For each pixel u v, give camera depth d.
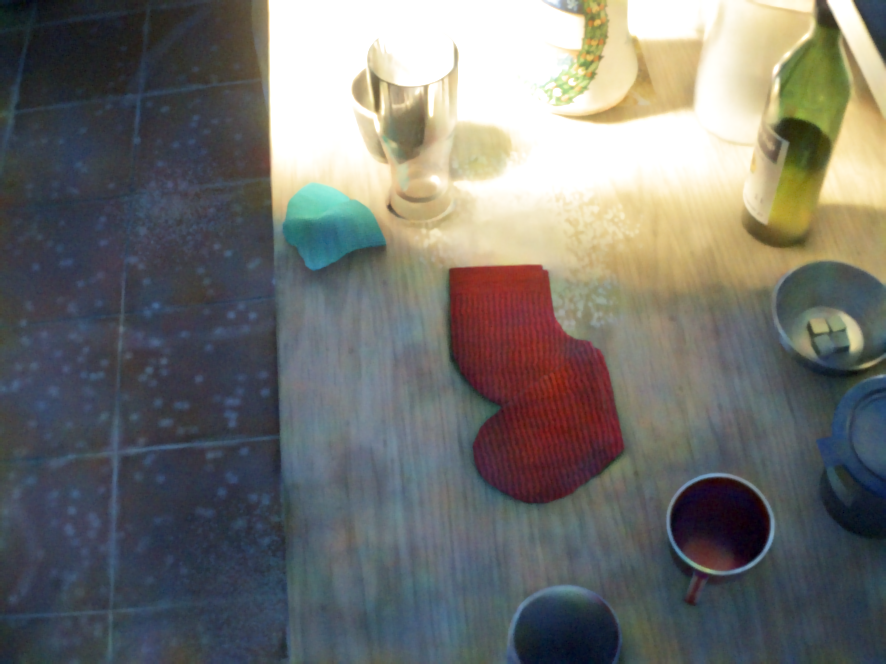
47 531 1.983
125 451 2.070
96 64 2.633
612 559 0.991
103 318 2.231
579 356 1.083
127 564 1.948
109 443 2.079
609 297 1.140
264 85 2.276
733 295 1.139
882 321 1.086
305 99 1.298
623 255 1.168
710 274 1.153
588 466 1.036
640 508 1.017
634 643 0.949
